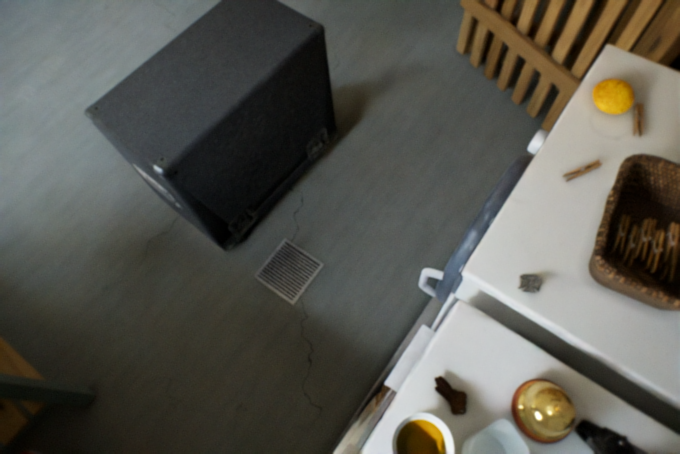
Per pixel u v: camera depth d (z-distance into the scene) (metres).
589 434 0.579
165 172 1.193
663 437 0.611
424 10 2.301
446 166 1.911
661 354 0.655
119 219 1.891
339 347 1.623
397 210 1.837
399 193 1.869
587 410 0.630
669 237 0.700
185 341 1.662
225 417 1.545
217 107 1.265
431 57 2.167
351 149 1.972
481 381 0.654
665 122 0.821
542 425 0.583
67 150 2.056
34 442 1.545
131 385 1.607
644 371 0.647
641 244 0.698
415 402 0.648
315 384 1.574
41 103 2.182
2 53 2.336
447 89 2.081
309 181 1.917
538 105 1.848
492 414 0.635
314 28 1.372
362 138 1.993
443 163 1.918
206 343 1.655
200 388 1.590
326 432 1.508
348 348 1.620
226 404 1.563
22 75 2.265
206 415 1.551
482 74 2.107
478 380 0.655
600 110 0.840
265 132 1.455
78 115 2.138
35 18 2.434
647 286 0.614
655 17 1.526
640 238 0.702
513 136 1.955
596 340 0.669
